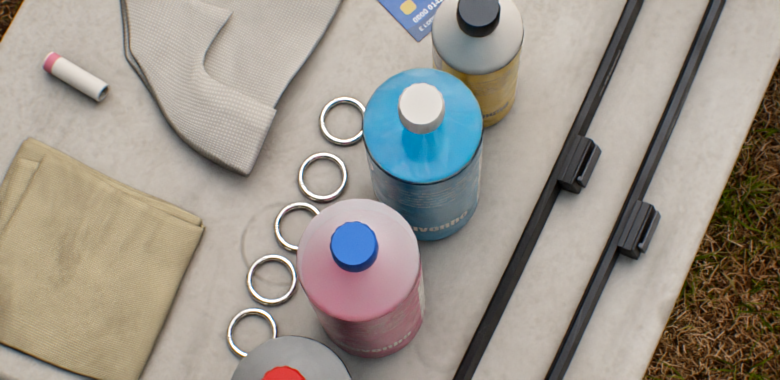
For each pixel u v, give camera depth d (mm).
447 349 1157
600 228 1178
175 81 1210
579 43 1219
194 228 1178
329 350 972
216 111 1187
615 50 1199
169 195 1198
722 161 1189
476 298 1167
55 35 1237
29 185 1196
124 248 1181
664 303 1161
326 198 1187
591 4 1228
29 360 1167
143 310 1159
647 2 1226
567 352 1137
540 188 1188
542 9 1228
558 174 1170
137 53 1224
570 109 1205
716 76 1207
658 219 1163
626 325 1157
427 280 1172
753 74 1207
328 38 1228
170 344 1166
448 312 1165
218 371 1159
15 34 1239
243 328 1167
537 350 1154
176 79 1210
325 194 1193
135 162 1206
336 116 1210
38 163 1203
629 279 1166
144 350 1154
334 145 1204
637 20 1222
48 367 1165
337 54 1224
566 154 1178
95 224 1186
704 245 1927
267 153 1204
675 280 1165
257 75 1211
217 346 1164
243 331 1167
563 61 1215
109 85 1224
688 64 1195
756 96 1202
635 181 1177
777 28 1216
